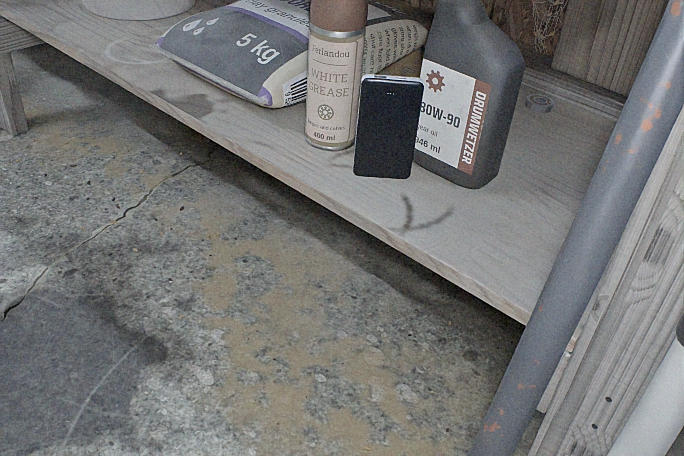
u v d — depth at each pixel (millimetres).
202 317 974
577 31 974
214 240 1120
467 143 714
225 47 849
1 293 982
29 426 803
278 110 878
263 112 870
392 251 1130
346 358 930
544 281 636
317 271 1075
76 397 843
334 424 840
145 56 988
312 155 792
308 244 1129
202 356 914
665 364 335
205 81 933
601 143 870
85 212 1156
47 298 981
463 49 670
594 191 347
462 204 731
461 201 736
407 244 671
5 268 1026
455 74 686
